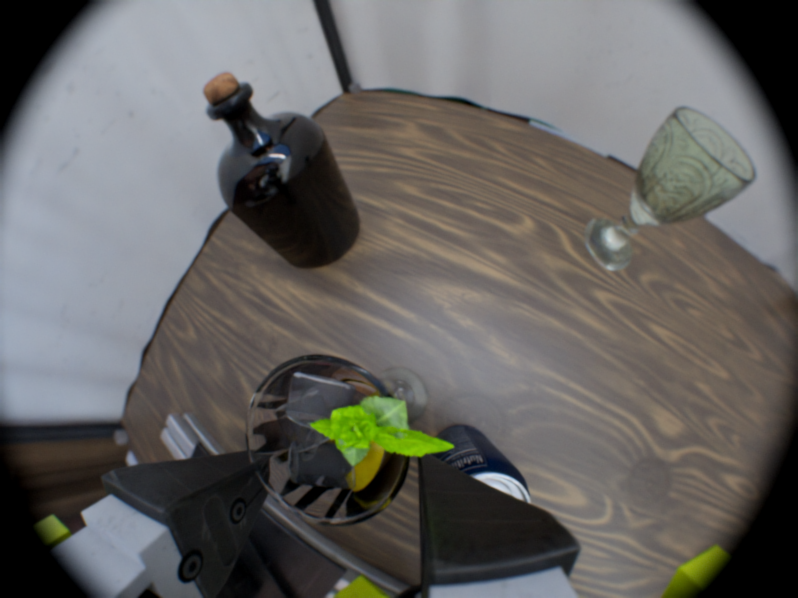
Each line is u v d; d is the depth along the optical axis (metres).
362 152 0.346
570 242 0.254
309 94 0.382
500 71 0.276
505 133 0.323
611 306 0.223
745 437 0.127
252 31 0.215
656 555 0.119
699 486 0.131
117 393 0.267
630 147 0.253
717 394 0.158
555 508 0.170
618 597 0.112
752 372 0.148
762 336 0.155
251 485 0.058
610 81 0.194
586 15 0.147
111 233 0.203
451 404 0.223
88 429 0.203
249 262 0.312
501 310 0.244
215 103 0.114
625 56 0.156
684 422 0.163
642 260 0.230
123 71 0.126
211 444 0.228
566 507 0.168
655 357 0.195
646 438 0.171
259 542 0.158
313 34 0.292
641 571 0.117
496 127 0.330
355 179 0.328
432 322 0.251
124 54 0.118
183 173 0.266
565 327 0.227
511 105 0.324
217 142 0.292
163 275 0.301
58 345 0.167
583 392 0.203
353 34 0.304
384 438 0.058
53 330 0.161
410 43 0.295
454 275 0.263
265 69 0.272
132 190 0.207
